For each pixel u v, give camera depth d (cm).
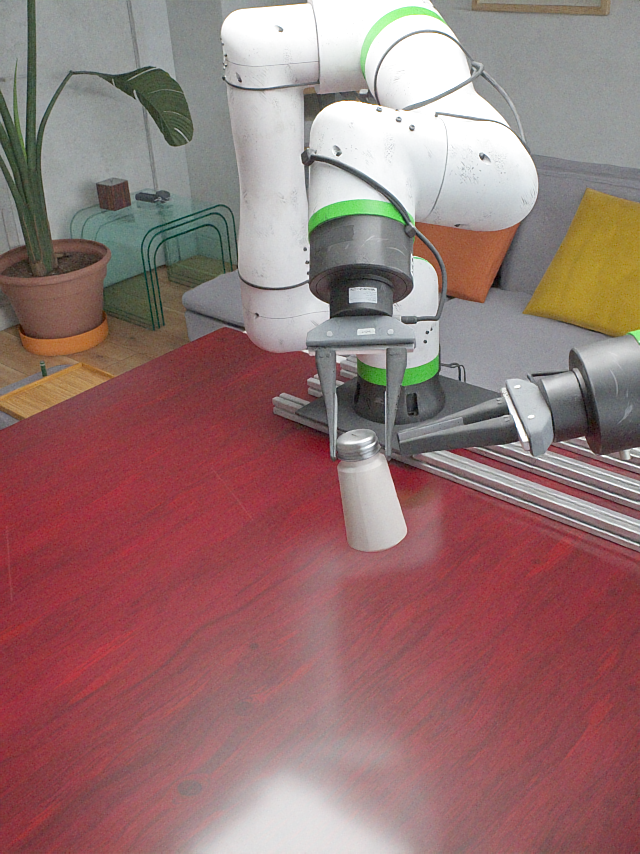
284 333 156.2
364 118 96.8
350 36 130.9
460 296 327.1
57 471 166.0
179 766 109.4
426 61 117.7
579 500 143.4
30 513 155.4
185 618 131.0
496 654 121.4
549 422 88.0
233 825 102.2
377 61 124.3
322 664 121.8
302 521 148.7
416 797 103.8
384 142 96.2
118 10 449.6
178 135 425.0
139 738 113.3
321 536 145.1
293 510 151.4
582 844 97.7
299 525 147.8
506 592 131.4
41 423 181.2
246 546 144.1
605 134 346.8
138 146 477.8
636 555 136.5
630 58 330.6
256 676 120.8
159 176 489.8
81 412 184.0
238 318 334.4
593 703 113.5
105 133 462.3
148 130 478.5
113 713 117.0
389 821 101.4
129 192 448.4
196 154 494.2
